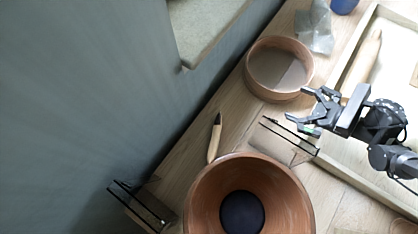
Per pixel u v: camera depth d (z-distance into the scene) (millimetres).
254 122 695
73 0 213
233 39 666
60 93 256
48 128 269
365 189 590
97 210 505
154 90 433
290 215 502
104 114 344
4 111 214
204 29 483
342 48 804
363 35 801
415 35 800
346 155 633
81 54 252
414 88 716
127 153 479
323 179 627
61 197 364
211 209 551
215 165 487
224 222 558
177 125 654
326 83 744
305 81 750
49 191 331
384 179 607
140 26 308
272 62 782
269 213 559
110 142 400
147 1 294
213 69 658
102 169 427
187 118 698
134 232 908
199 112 775
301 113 706
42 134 266
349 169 618
